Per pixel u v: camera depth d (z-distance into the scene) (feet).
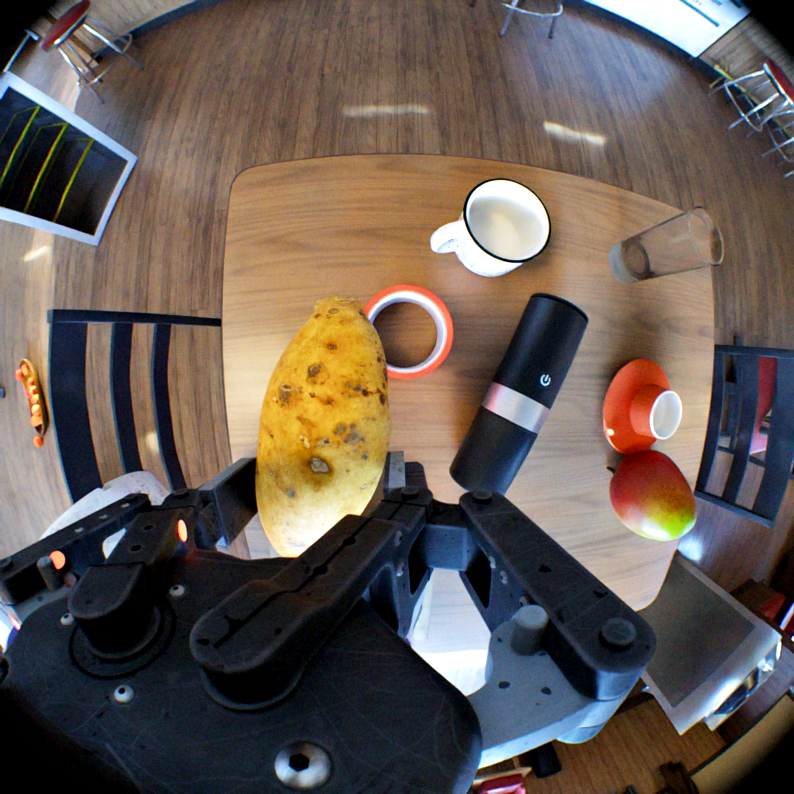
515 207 0.956
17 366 3.473
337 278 1.121
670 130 3.072
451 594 1.322
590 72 2.950
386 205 1.083
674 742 2.874
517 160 3.265
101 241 3.262
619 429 1.177
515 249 1.090
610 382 1.191
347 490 0.328
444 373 1.176
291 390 0.327
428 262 1.118
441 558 0.244
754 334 3.607
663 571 1.366
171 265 3.382
